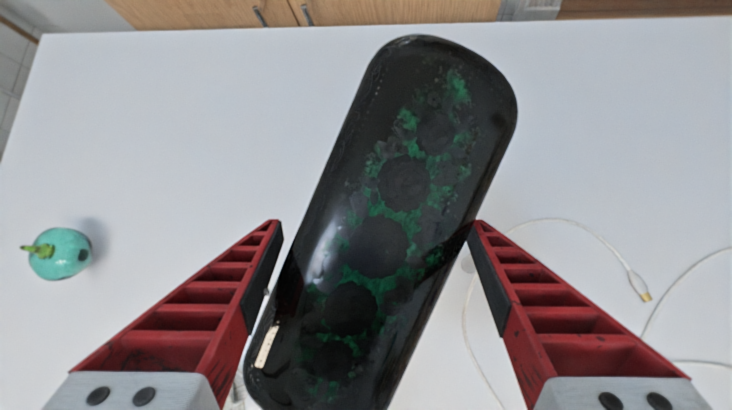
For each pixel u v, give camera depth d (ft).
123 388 0.257
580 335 0.297
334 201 0.409
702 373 1.297
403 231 0.415
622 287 1.397
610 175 1.494
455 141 0.410
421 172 0.410
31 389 1.691
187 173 1.813
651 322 1.342
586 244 1.450
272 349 0.420
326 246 0.411
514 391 1.377
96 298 1.741
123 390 0.256
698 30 1.567
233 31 1.962
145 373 0.268
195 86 1.922
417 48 0.399
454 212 0.422
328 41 1.853
